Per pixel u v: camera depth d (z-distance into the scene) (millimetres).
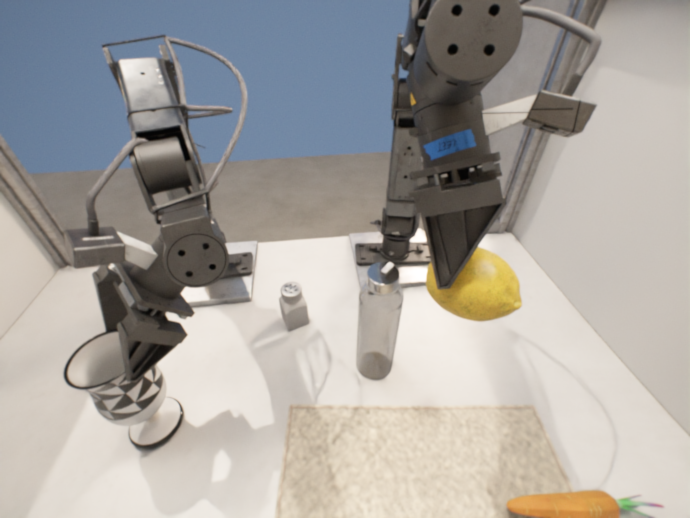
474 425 525
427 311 708
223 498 458
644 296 564
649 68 532
